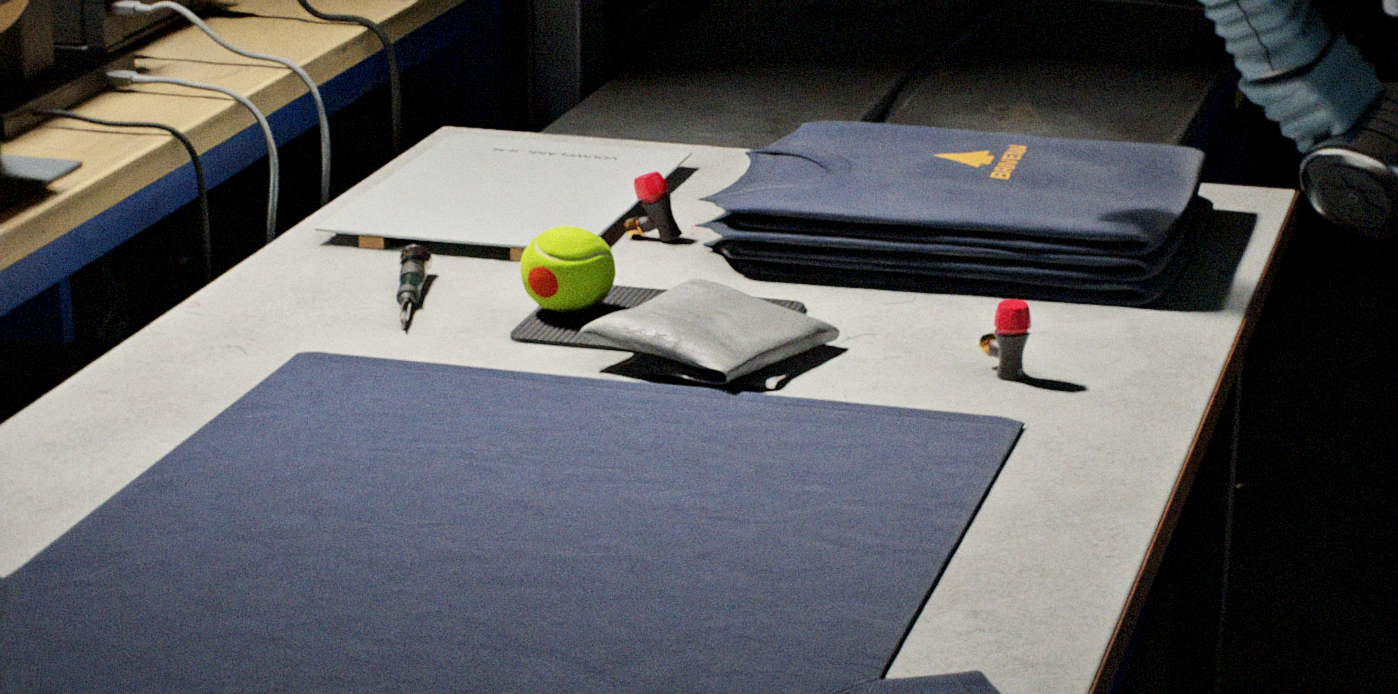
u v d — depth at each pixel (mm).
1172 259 2348
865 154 2485
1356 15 5111
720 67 3145
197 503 1888
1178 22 3351
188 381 2113
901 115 2963
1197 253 2408
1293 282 4878
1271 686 3456
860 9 3404
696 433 2009
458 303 2280
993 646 1704
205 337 2202
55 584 1768
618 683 1646
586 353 2173
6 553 1823
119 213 2370
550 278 2206
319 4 2799
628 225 2432
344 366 2130
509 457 1965
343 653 1680
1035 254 2284
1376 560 3803
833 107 2991
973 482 1928
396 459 1961
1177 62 3175
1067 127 2924
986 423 2026
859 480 1930
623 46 3585
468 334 2212
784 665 1668
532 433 2007
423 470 1943
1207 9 2223
